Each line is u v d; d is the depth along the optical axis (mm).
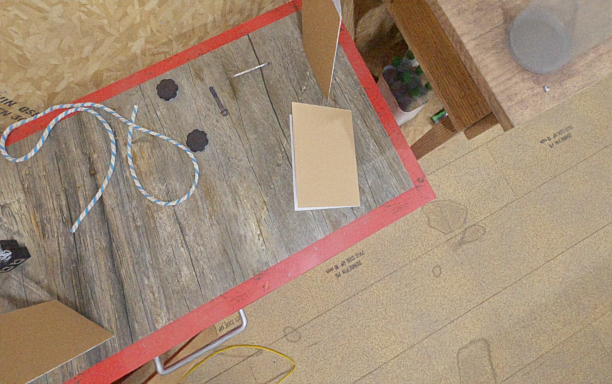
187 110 516
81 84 587
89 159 498
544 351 1063
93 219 479
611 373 1052
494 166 1192
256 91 525
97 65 566
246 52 539
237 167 498
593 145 1214
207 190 490
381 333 1069
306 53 530
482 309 1088
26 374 314
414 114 914
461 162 1194
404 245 1129
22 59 485
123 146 503
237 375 1037
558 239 1140
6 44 452
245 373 1039
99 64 567
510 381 1043
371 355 1055
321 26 388
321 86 515
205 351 468
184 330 451
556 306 1093
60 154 499
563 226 1150
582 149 1210
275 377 1038
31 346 351
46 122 512
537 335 1073
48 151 500
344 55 540
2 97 528
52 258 467
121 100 519
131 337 446
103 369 440
